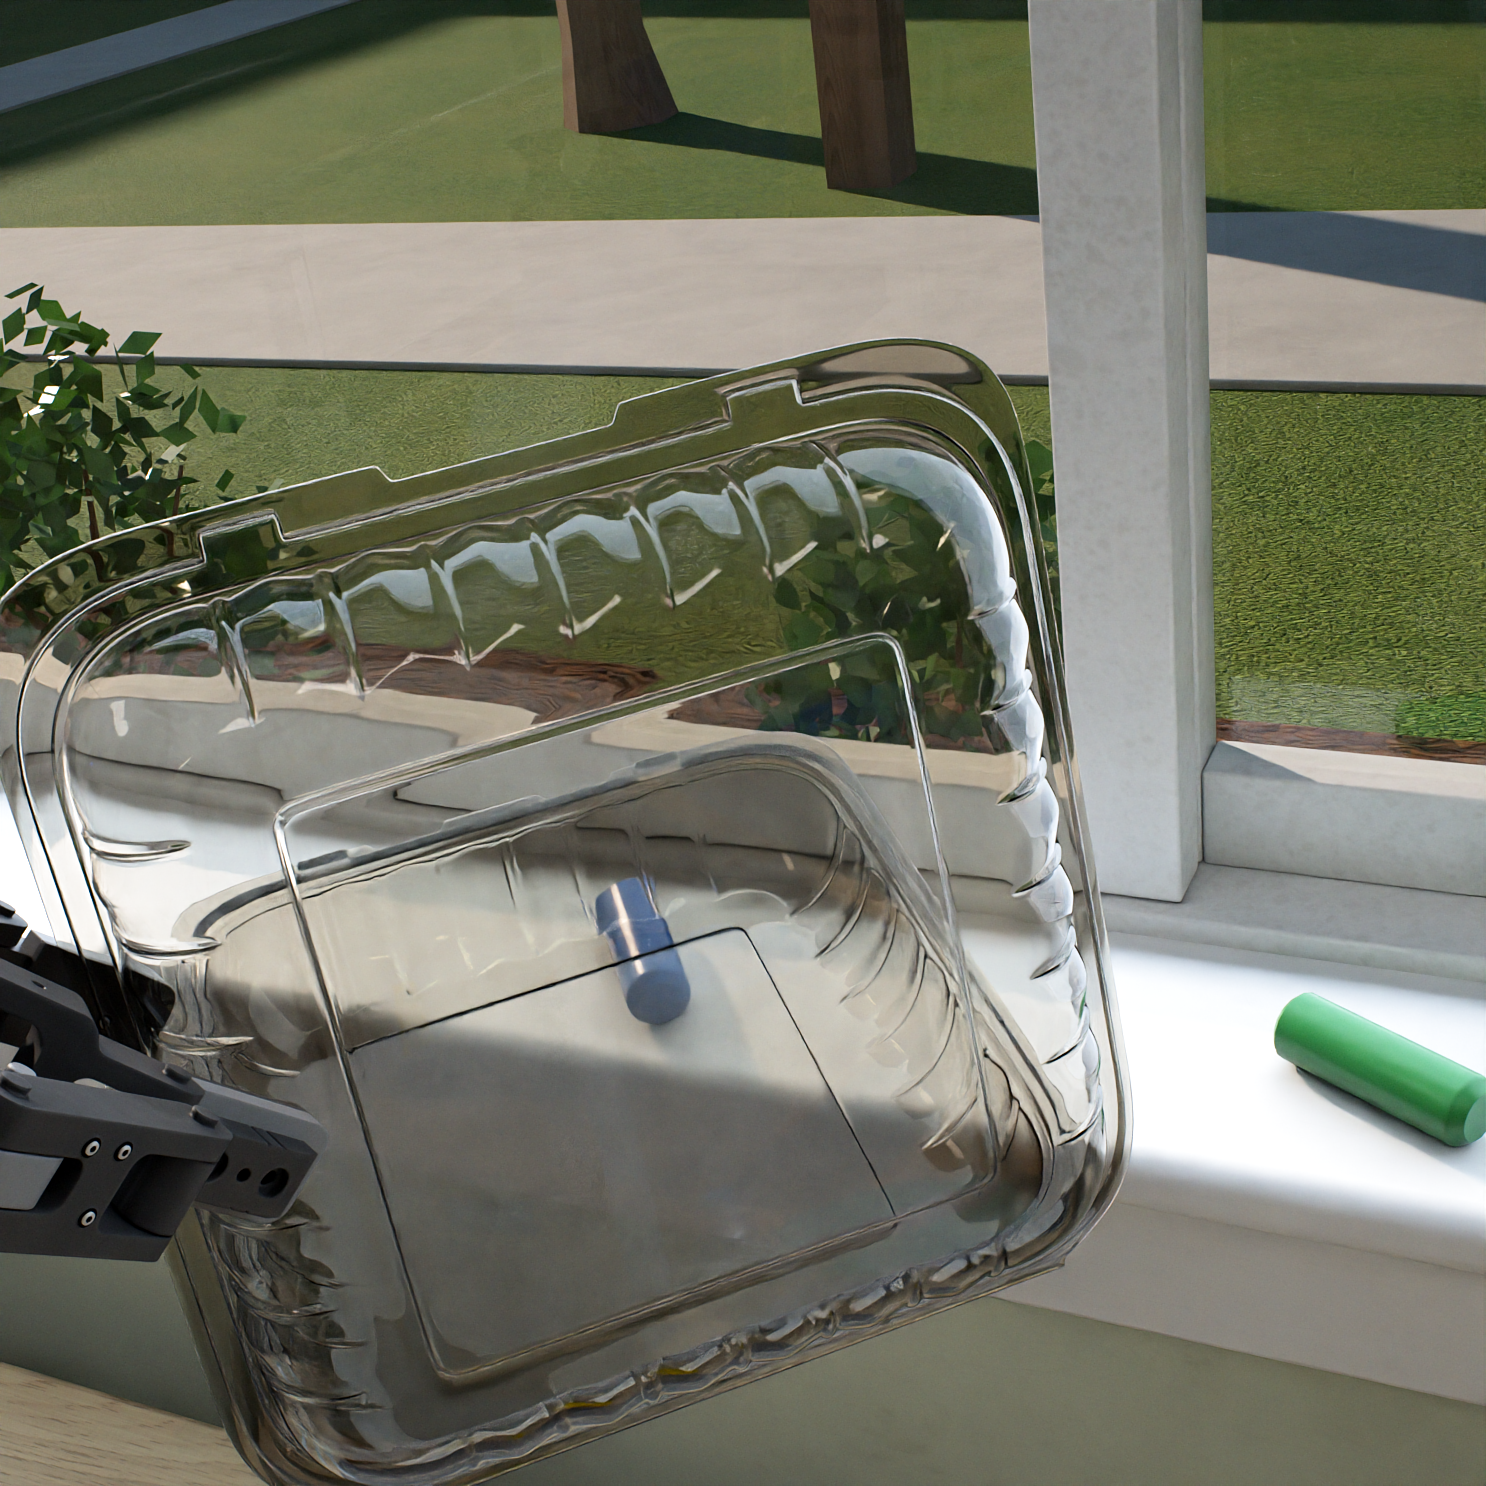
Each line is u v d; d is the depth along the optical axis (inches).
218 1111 15.02
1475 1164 25.90
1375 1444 29.07
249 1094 15.45
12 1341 43.72
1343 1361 27.80
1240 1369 29.49
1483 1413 28.01
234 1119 15.16
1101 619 29.49
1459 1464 28.60
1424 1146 26.31
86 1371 43.00
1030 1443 32.02
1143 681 29.67
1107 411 28.00
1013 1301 29.92
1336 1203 25.81
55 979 16.44
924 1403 32.62
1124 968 30.61
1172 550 28.62
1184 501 28.95
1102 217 26.79
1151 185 26.33
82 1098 12.85
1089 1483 31.88
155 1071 14.40
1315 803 30.83
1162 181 26.34
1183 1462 30.82
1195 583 30.05
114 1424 37.82
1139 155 26.22
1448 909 30.26
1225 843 31.80
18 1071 12.65
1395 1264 26.69
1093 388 27.93
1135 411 27.83
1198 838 31.97
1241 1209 26.39
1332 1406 29.09
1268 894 31.19
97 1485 36.53
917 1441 33.11
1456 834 30.09
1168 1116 27.45
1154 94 25.81
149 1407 38.17
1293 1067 28.05
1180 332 27.87
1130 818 30.82
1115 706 30.05
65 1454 37.30
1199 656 30.65
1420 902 30.51
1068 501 28.86
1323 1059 27.16
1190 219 27.78
